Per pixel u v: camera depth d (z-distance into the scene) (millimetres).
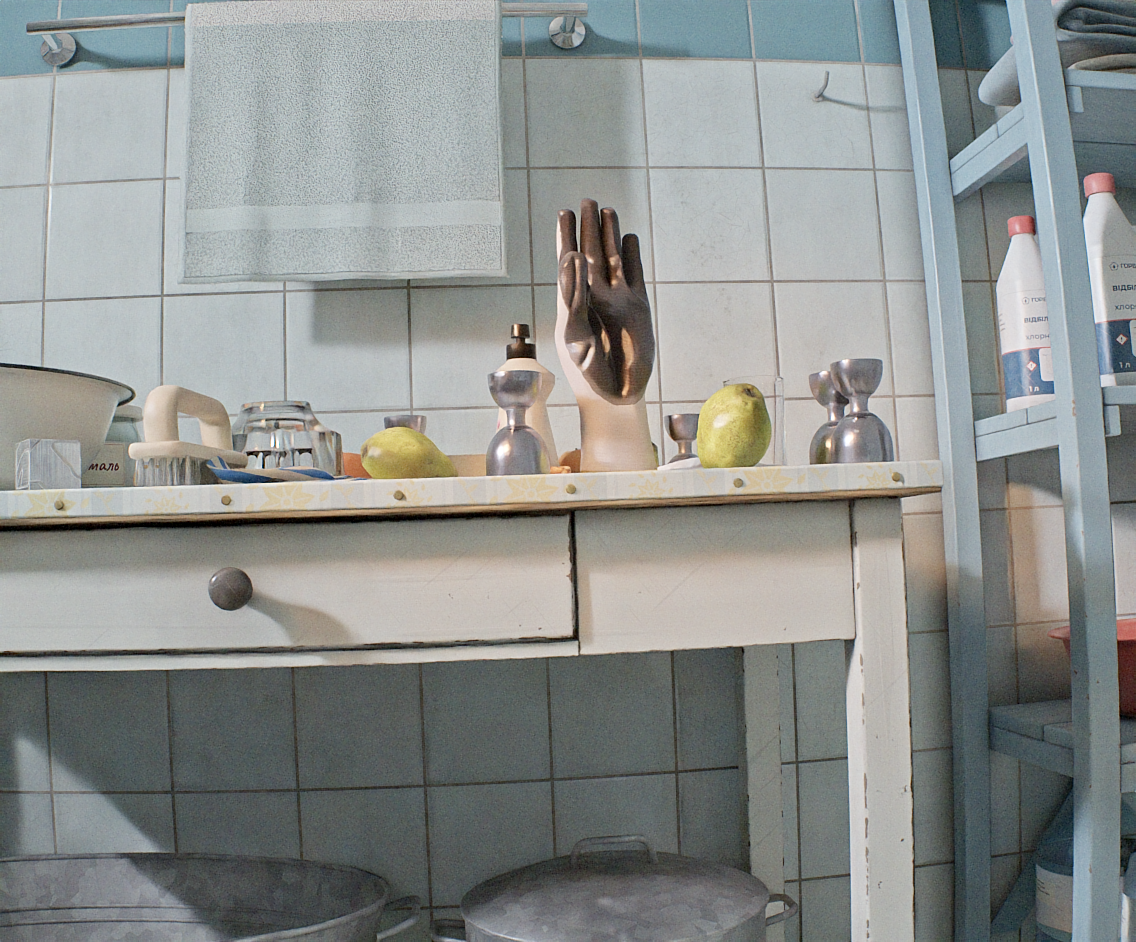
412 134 1326
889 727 899
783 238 1445
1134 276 1167
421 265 1313
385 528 882
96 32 1397
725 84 1460
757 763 1286
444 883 1330
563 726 1361
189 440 1357
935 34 1495
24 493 830
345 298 1390
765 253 1441
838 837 1375
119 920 1171
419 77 1333
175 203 1384
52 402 951
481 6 1347
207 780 1319
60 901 1164
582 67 1446
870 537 913
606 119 1441
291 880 1169
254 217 1296
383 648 880
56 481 881
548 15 1377
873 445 911
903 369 1442
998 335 1458
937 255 1411
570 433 1397
